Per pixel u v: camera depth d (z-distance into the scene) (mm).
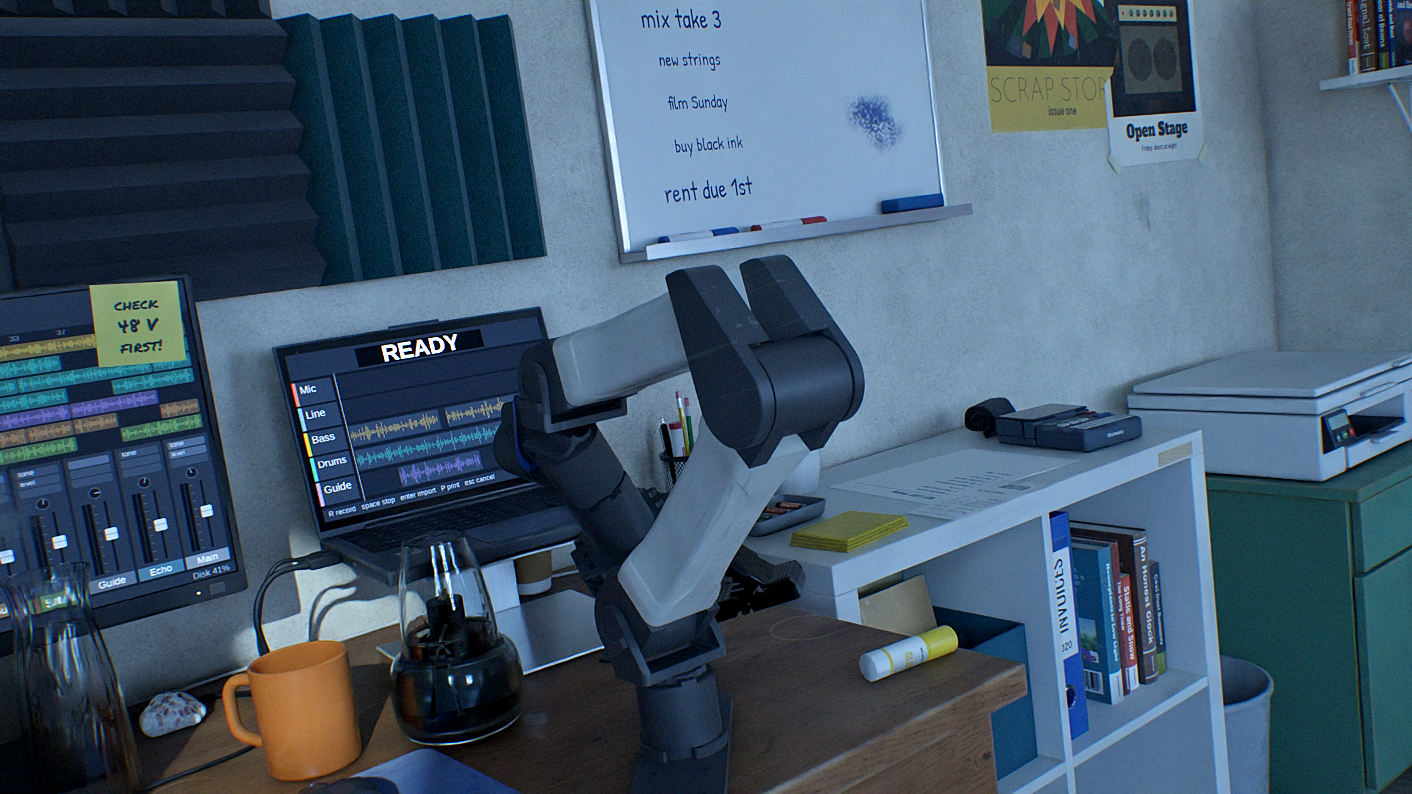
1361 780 2084
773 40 1802
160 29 1255
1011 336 2180
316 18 1369
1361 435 2134
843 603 1358
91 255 1227
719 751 934
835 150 1885
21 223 1199
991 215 2139
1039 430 1809
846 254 1921
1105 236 2351
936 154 2028
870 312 1957
